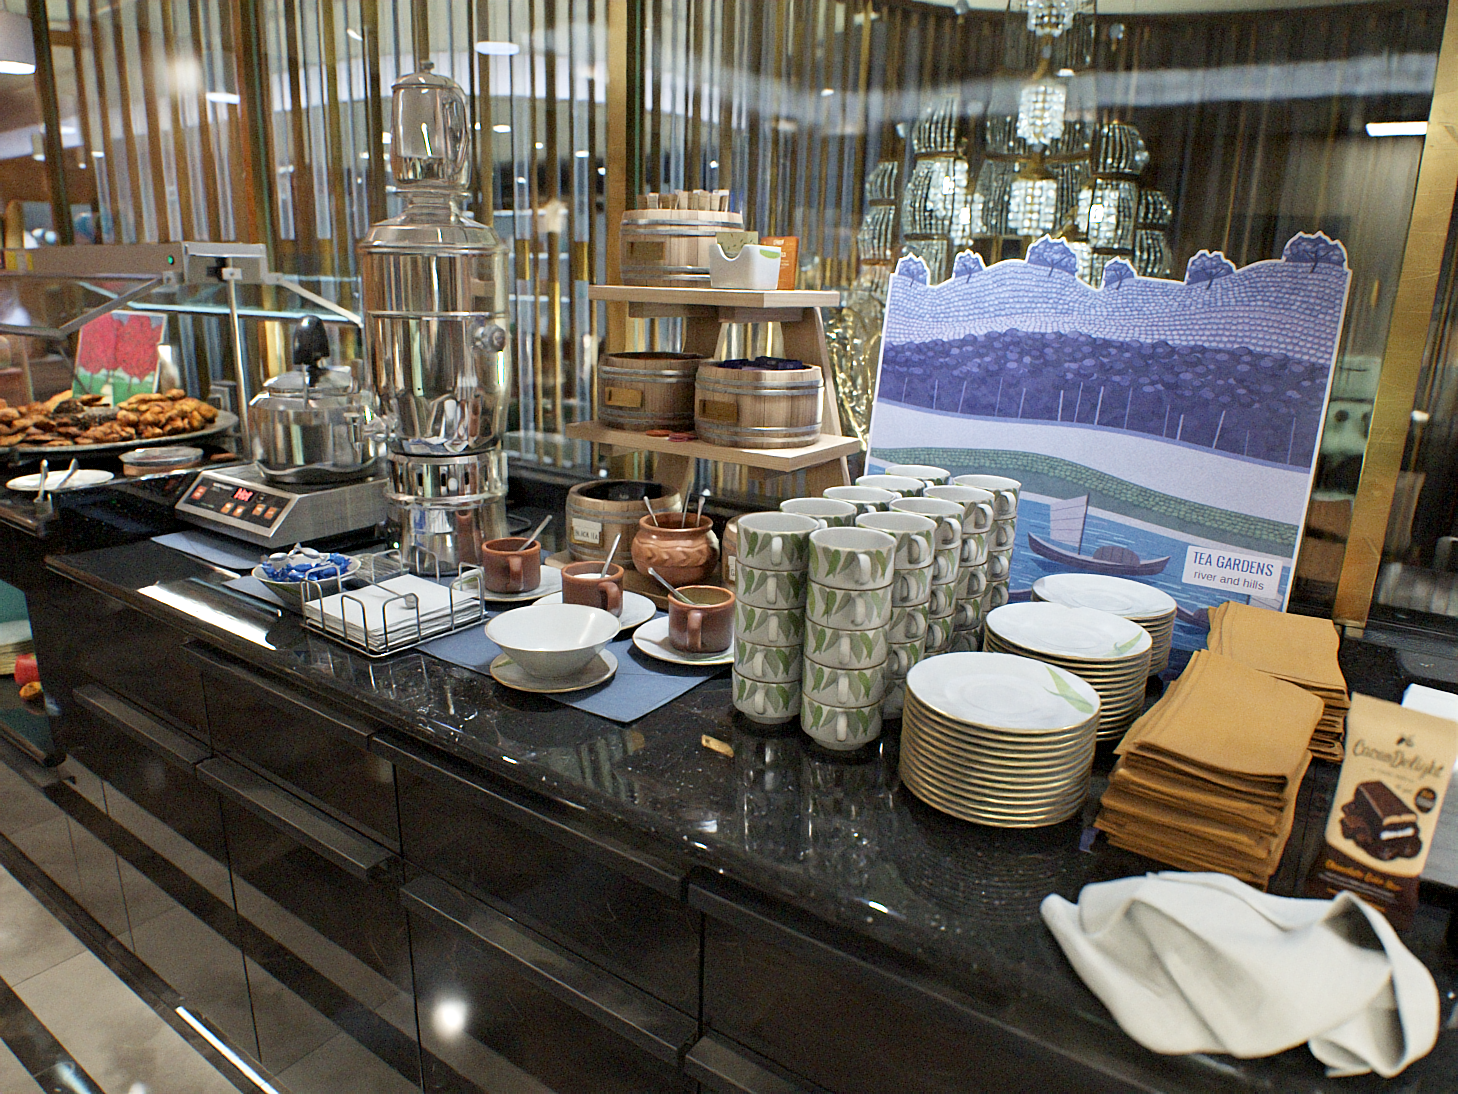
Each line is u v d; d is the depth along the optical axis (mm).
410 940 1195
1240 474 1229
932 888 764
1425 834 689
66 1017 1724
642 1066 976
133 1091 1573
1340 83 3477
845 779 930
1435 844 826
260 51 2330
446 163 1381
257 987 1500
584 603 1278
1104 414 1319
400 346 1395
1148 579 1302
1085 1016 644
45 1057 1630
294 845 1314
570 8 2375
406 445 1456
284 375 1650
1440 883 745
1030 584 1395
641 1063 976
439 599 1297
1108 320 1307
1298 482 1192
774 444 1345
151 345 2608
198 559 1562
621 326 1797
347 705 1101
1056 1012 657
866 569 896
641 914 925
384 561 1515
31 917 1989
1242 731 830
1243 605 1205
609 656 1174
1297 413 1187
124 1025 1714
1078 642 1029
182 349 3281
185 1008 1763
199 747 1425
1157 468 1285
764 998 854
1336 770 965
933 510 1140
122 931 1824
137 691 1517
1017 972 674
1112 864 800
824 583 936
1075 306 1330
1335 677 987
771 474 1363
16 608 2286
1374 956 594
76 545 1580
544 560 1600
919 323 1461
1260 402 1209
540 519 1875
